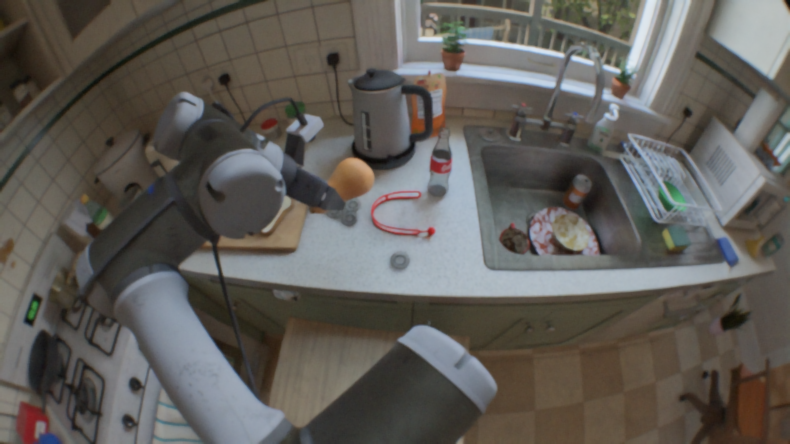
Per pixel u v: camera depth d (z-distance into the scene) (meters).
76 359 0.402
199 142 0.166
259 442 0.107
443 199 0.627
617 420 0.865
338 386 0.493
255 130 0.887
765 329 0.547
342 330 0.564
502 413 1.031
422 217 0.601
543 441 0.908
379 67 0.706
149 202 0.137
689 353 0.930
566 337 0.957
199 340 0.134
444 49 0.674
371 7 0.557
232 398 0.121
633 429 0.802
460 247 0.550
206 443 0.101
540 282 0.487
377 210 0.621
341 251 0.564
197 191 0.150
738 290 0.909
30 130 0.339
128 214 0.131
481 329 0.829
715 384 0.651
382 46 0.650
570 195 0.751
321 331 0.565
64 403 0.306
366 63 0.700
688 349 0.948
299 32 0.627
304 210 0.615
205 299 0.846
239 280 0.547
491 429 0.992
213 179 0.144
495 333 0.873
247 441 0.103
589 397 0.986
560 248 0.693
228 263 0.562
